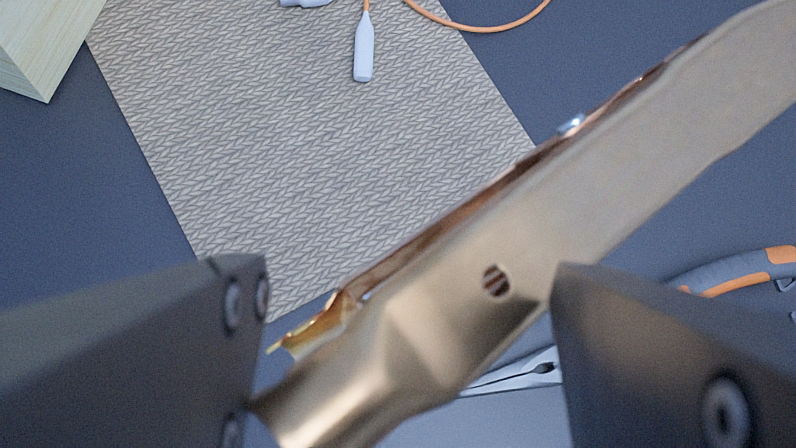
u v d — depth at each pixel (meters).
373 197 0.397
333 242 0.386
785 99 0.145
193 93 0.404
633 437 0.072
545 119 0.431
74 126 0.393
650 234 0.415
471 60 0.434
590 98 0.440
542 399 0.377
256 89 0.409
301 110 0.409
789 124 0.452
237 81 0.410
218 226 0.381
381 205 0.396
